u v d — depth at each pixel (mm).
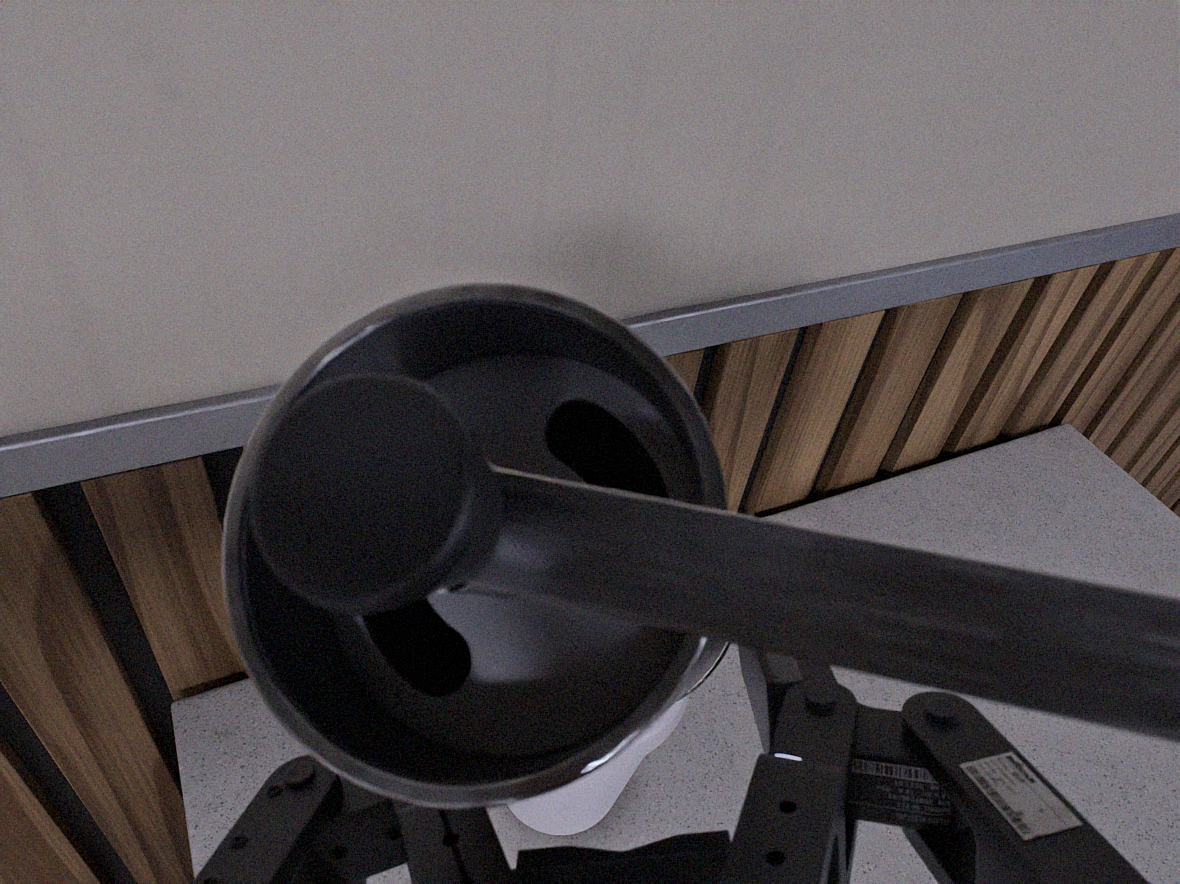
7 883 491
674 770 434
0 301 281
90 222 277
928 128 413
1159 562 578
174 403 335
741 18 329
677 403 88
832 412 535
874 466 607
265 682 88
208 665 439
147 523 361
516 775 83
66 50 243
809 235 427
